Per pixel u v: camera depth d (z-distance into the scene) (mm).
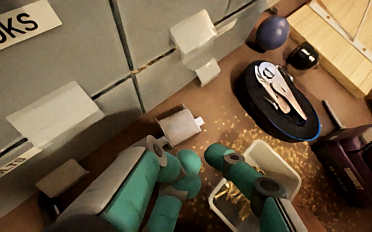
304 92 334
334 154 265
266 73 271
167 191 129
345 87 356
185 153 132
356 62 360
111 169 63
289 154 286
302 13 378
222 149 159
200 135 268
